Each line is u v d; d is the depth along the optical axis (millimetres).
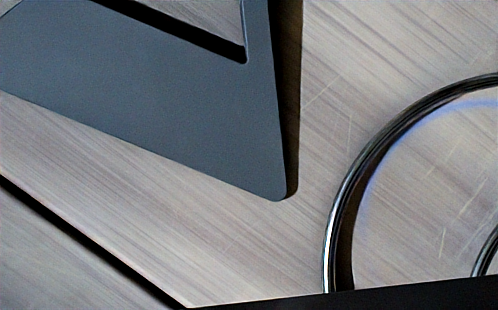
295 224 307
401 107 305
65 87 296
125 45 294
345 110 304
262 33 294
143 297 307
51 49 294
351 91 304
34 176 301
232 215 306
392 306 61
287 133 304
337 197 304
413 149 307
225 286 308
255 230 306
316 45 302
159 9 298
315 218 307
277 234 307
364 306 61
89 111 298
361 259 309
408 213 309
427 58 304
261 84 297
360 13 302
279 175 302
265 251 307
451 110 306
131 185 303
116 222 304
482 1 303
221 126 299
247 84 297
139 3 298
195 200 304
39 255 304
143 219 304
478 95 306
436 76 305
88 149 301
